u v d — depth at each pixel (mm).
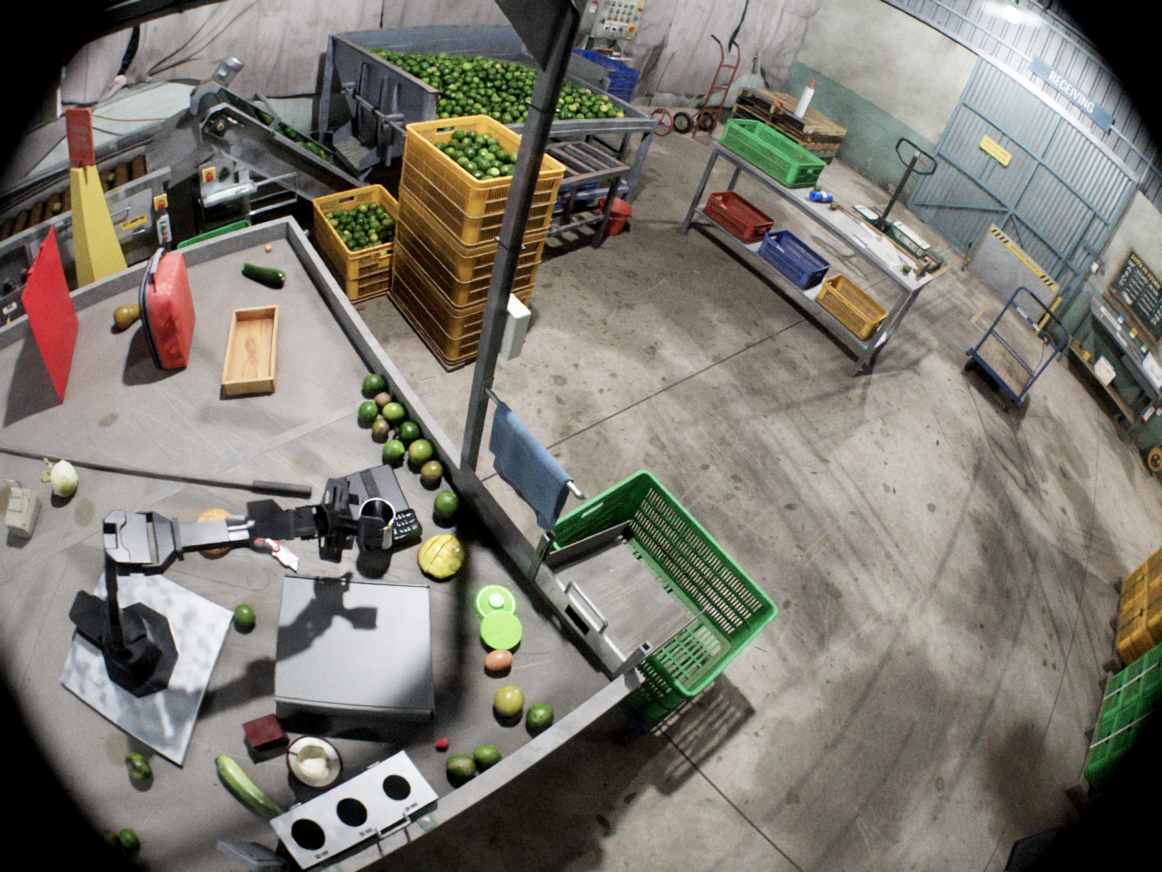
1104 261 4604
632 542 2006
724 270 3831
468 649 1135
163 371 1340
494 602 1193
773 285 3895
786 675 2024
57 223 1610
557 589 1210
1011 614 2488
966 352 3954
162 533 707
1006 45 4415
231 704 895
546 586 1244
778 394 3103
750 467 2690
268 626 1031
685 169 4923
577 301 3168
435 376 2562
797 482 2707
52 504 972
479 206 2012
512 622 1166
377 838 771
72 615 791
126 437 1175
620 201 3725
